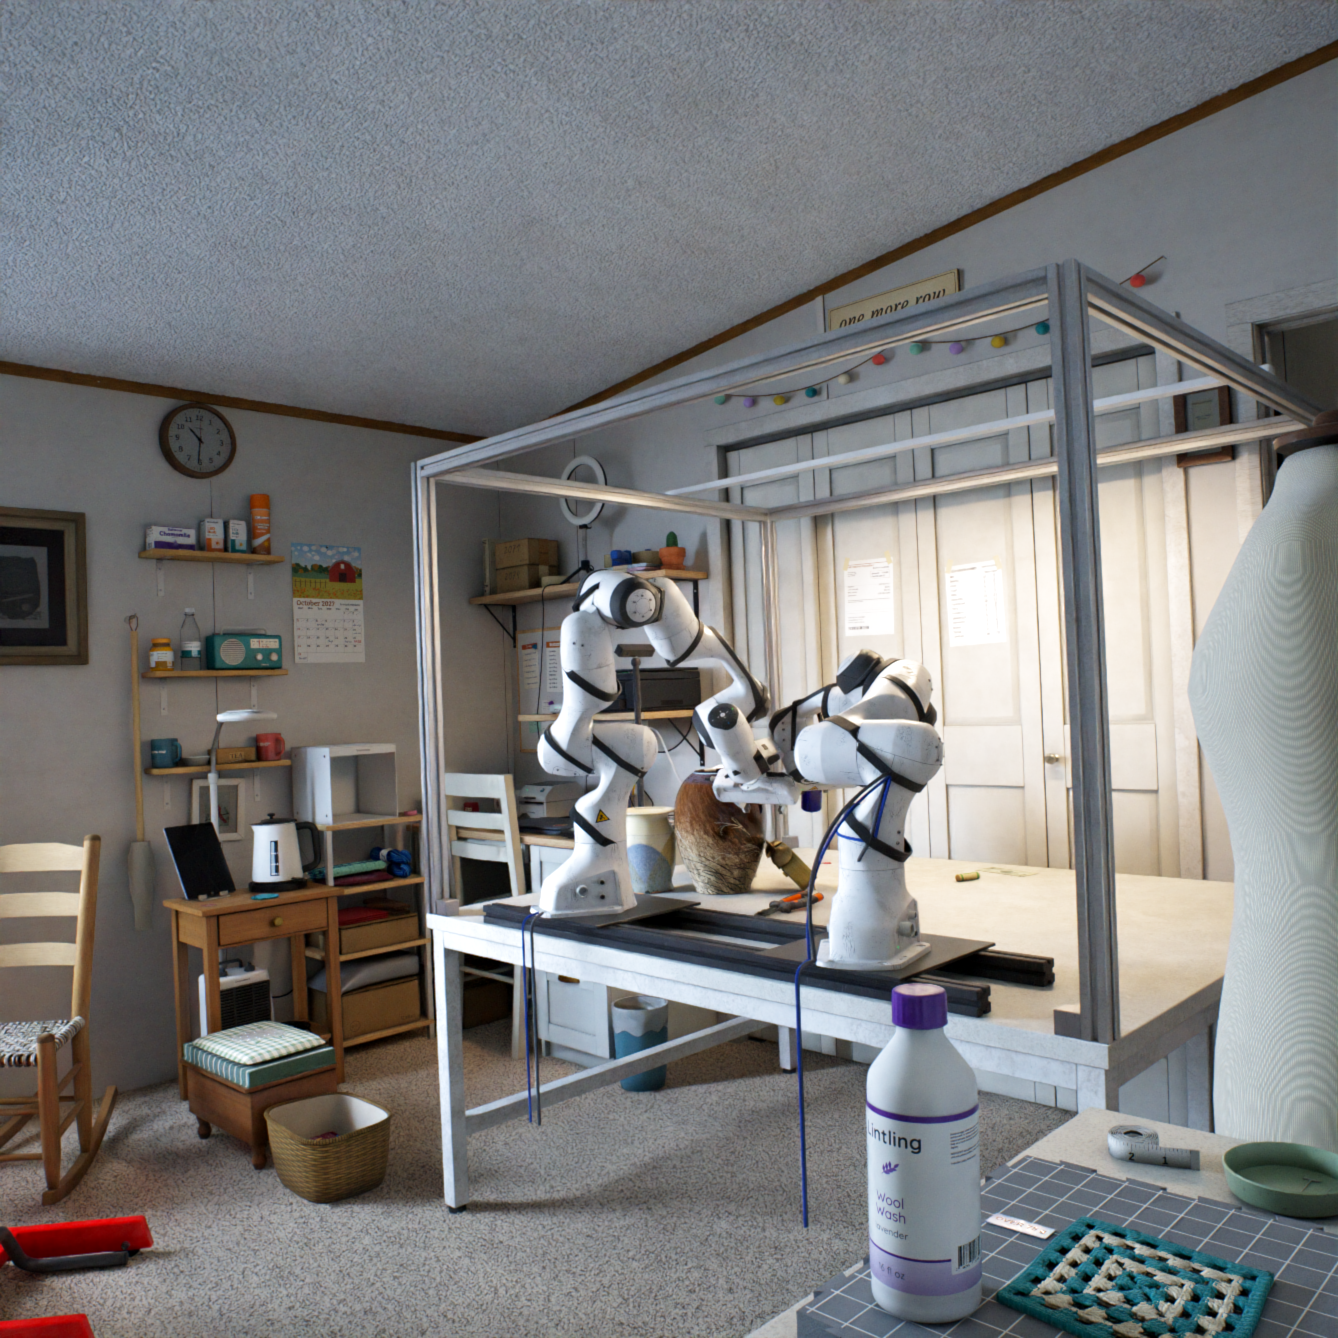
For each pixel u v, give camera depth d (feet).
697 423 12.823
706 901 8.694
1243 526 8.697
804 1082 11.139
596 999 11.556
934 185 9.759
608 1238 8.046
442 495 14.639
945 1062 2.154
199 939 10.824
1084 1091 4.972
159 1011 11.788
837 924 5.947
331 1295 7.362
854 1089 10.877
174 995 11.910
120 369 11.493
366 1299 7.271
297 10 6.670
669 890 9.196
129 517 11.783
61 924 11.135
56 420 11.288
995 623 10.389
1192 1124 9.024
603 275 10.755
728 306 11.828
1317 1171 2.766
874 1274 2.182
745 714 8.242
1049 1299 2.152
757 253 10.693
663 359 13.124
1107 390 9.603
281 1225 8.372
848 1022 5.881
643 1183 8.945
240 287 10.091
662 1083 11.163
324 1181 8.674
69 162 7.867
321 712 13.292
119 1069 11.465
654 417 13.308
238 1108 9.483
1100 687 4.954
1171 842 9.279
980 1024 5.300
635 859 9.085
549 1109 10.663
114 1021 11.455
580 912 7.513
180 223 8.881
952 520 10.690
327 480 13.464
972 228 10.343
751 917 7.362
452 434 14.754
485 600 14.538
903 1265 2.118
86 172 8.031
